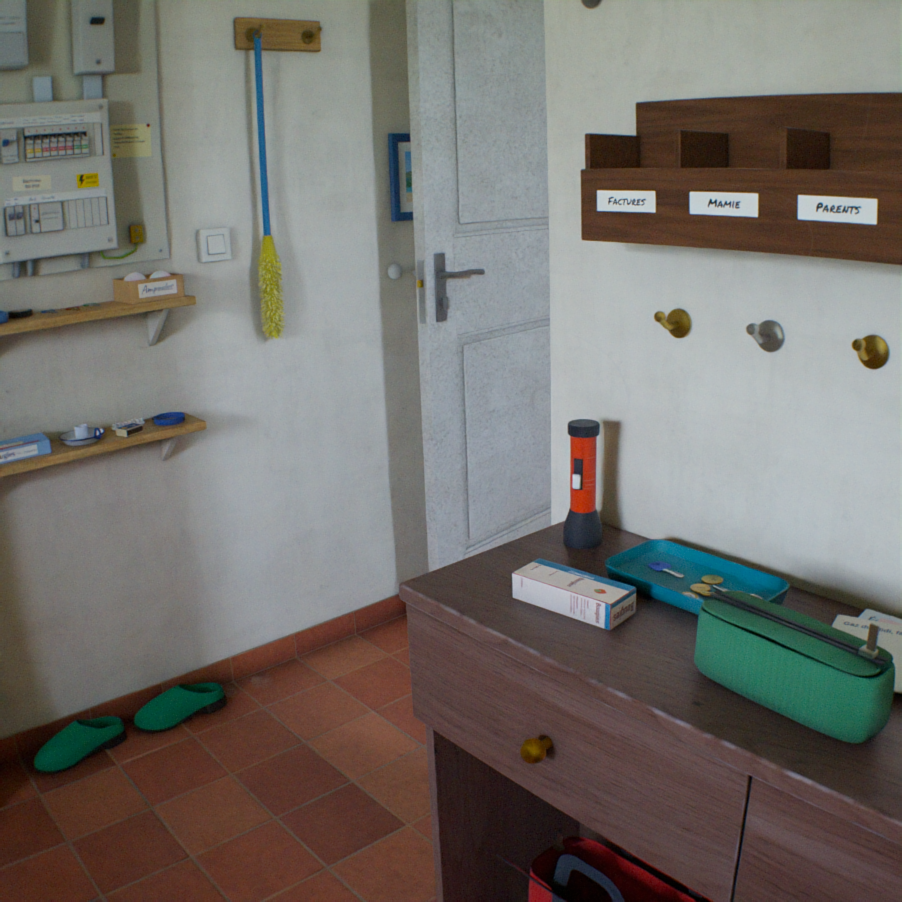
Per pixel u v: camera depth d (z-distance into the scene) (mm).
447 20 2223
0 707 1968
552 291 1206
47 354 1907
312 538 2494
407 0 2147
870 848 639
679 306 1055
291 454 2396
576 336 1191
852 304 885
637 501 1171
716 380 1038
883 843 629
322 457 2464
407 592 1046
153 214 1995
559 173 1150
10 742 1989
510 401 2696
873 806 630
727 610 797
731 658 788
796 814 690
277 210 2220
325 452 2468
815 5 831
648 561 1083
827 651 714
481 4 2310
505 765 983
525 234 2614
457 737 1043
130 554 2137
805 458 968
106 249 1884
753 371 996
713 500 1077
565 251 1173
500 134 2461
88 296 1944
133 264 2000
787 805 695
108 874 1656
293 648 2511
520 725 946
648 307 1090
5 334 1699
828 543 966
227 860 1715
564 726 891
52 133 1731
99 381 2003
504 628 943
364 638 2629
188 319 2123
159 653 2239
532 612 976
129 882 1638
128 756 2054
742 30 902
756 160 921
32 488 1941
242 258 2185
